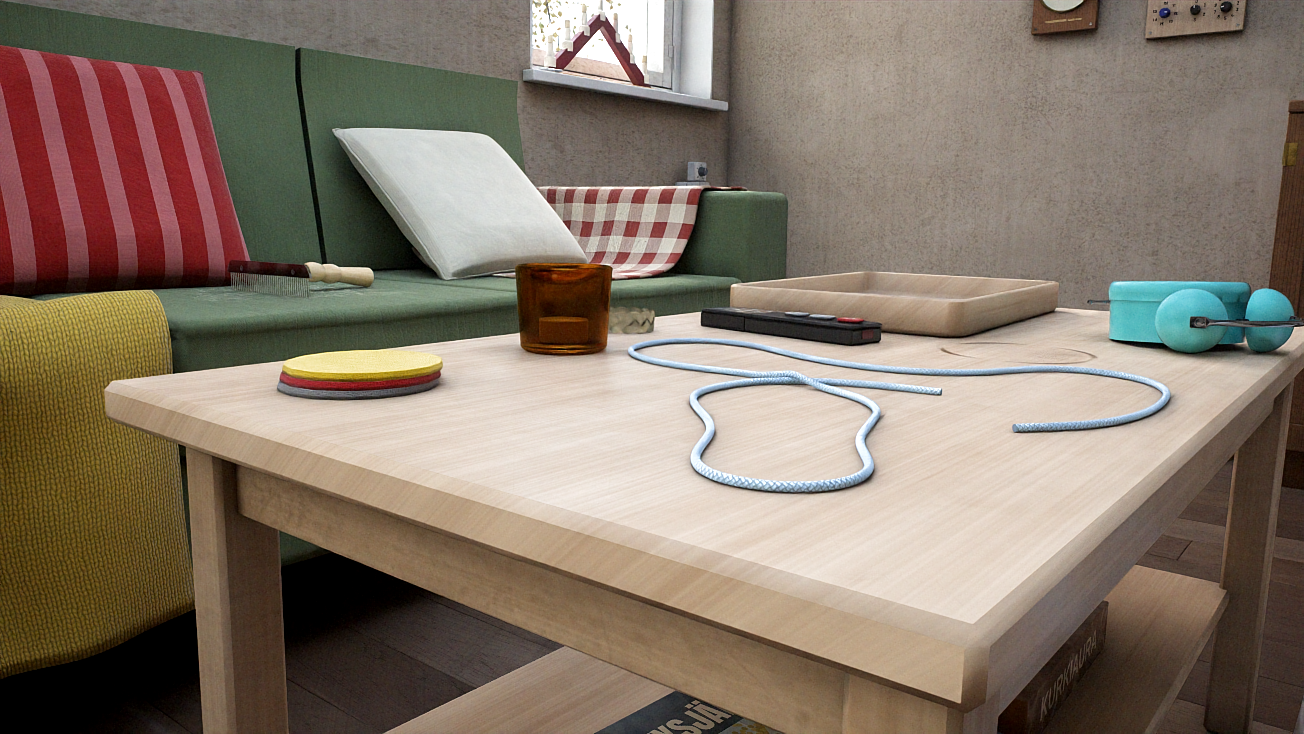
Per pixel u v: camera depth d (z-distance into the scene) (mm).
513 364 684
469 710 764
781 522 344
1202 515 1853
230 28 1863
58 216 1248
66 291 1268
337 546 539
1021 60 2576
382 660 1203
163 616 988
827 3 2909
